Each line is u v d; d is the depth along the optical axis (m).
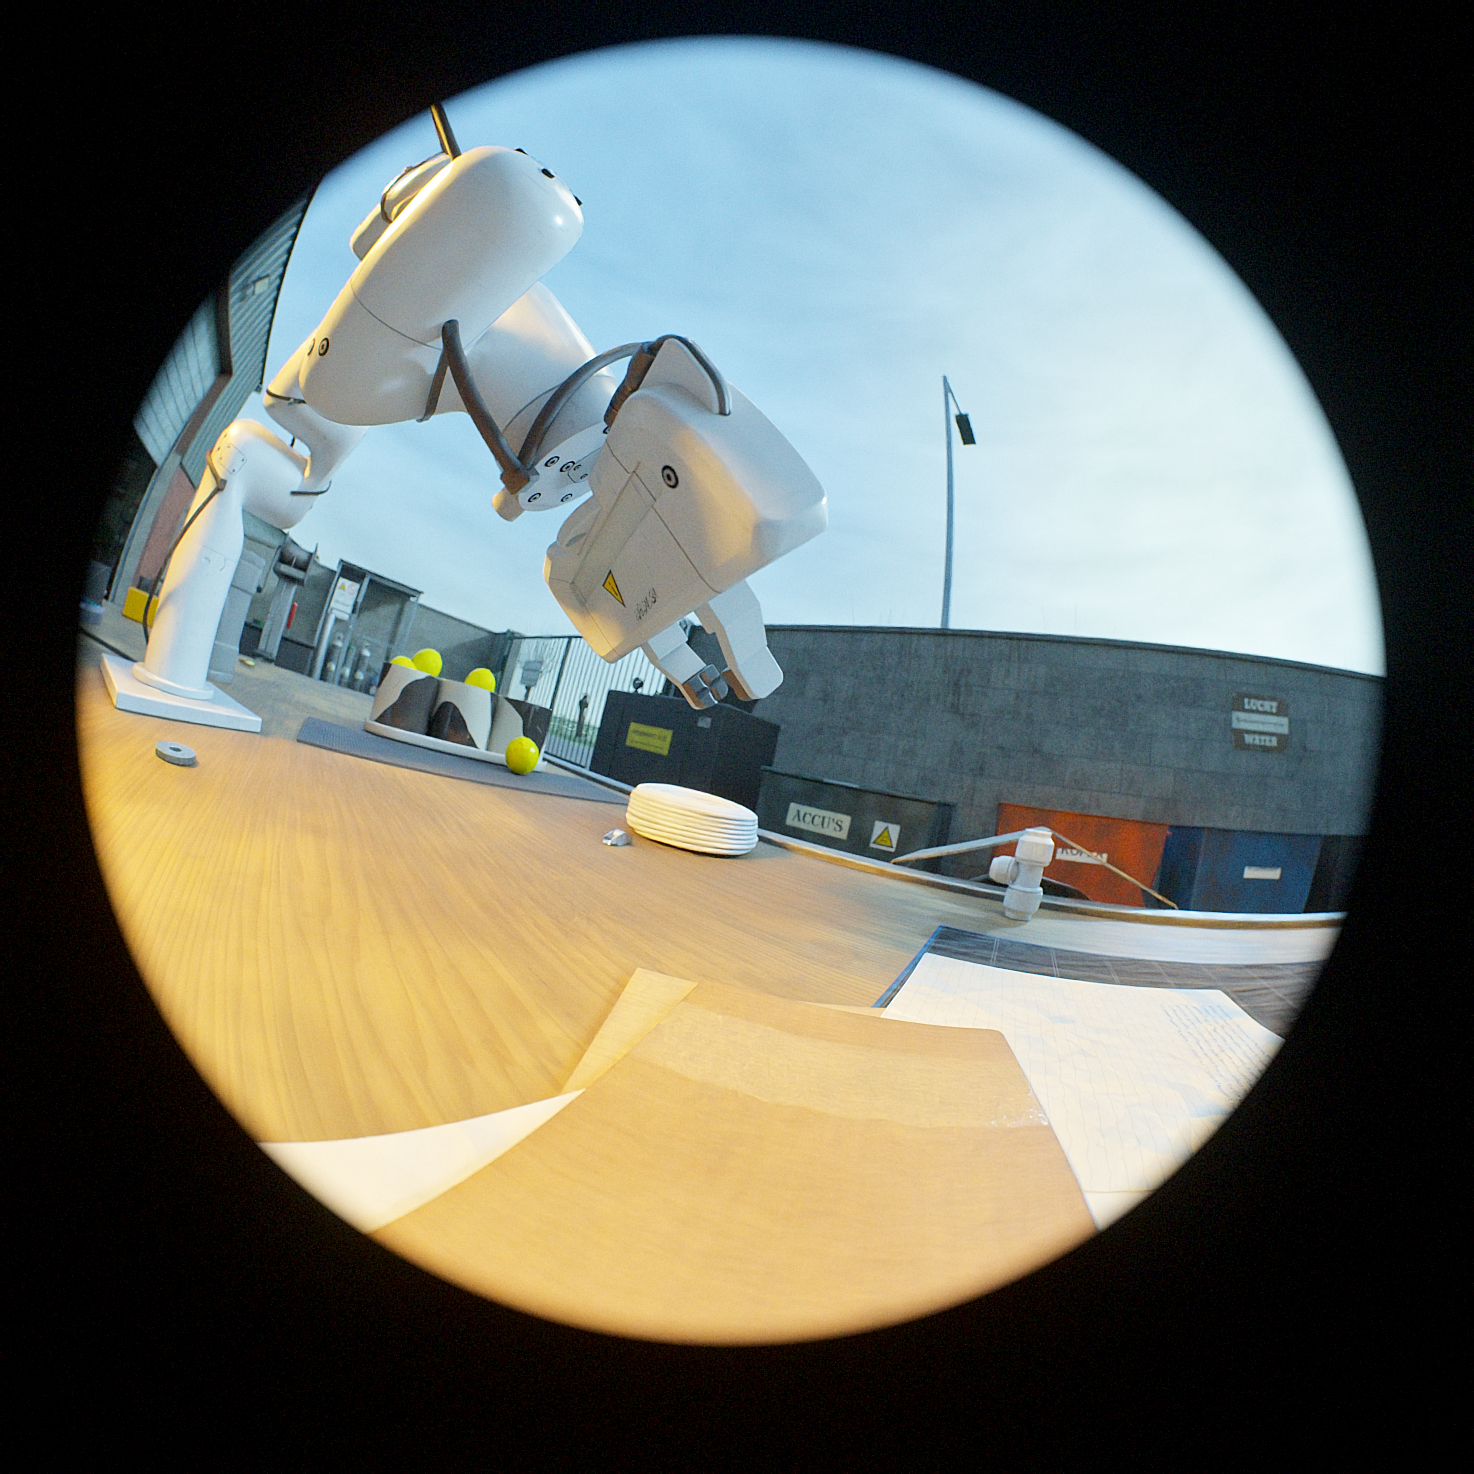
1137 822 1.387
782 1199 0.056
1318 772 1.064
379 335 0.093
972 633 3.109
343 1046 0.065
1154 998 0.149
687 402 0.118
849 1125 0.087
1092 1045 0.117
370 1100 0.053
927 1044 0.137
